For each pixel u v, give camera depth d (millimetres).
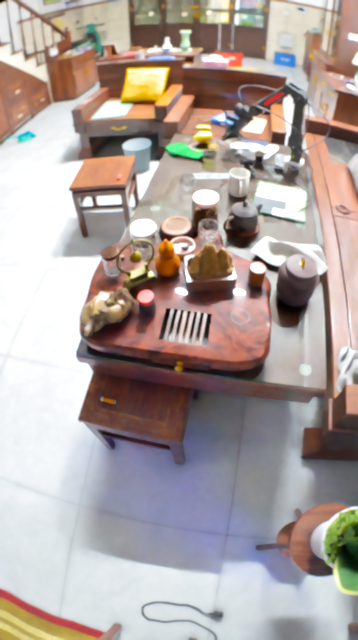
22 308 1746
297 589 1043
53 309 1743
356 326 1243
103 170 1799
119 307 884
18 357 1583
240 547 1155
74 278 1859
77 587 1025
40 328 1678
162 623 964
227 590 1054
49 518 1181
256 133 2097
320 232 1558
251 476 1317
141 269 978
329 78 2309
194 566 1111
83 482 1281
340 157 1978
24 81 2874
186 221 1172
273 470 1329
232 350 902
